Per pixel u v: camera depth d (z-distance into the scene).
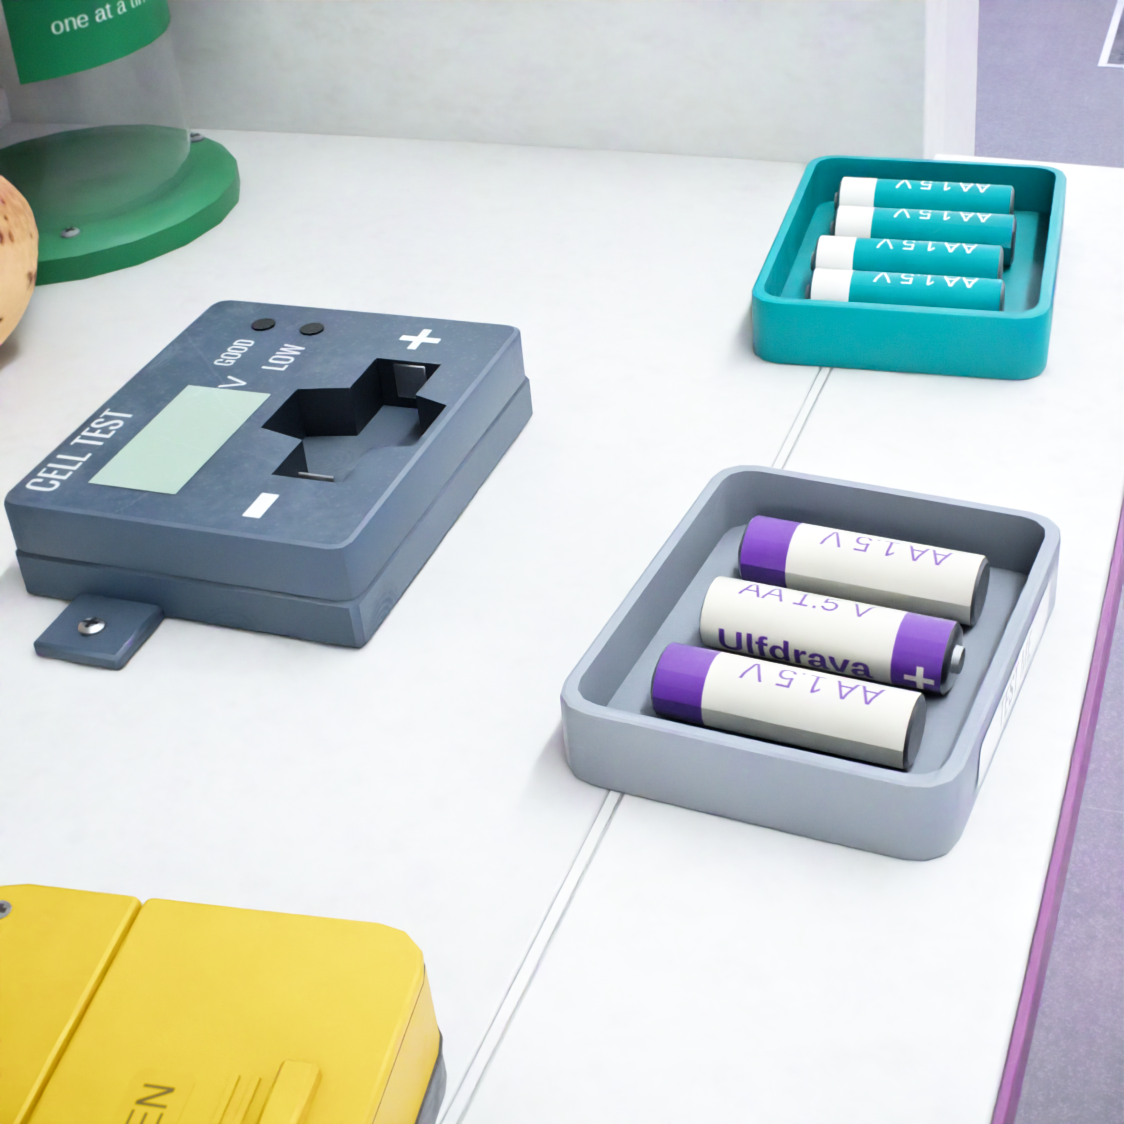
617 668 0.350
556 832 0.326
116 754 0.352
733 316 0.488
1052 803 0.322
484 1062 0.283
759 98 0.566
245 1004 0.255
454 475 0.407
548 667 0.366
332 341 0.436
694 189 0.561
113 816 0.337
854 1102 0.271
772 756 0.312
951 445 0.425
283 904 0.315
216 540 0.370
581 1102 0.275
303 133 0.629
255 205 0.577
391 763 0.345
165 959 0.263
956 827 0.312
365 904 0.314
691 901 0.309
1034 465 0.416
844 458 0.424
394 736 0.351
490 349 0.426
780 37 0.552
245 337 0.441
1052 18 3.439
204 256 0.547
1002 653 0.330
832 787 0.310
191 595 0.381
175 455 0.395
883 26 0.539
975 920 0.300
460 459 0.409
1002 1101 0.268
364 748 0.349
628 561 0.395
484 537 0.407
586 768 0.333
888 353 0.453
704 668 0.333
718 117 0.574
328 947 0.263
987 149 2.905
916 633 0.338
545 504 0.416
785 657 0.349
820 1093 0.273
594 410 0.451
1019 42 3.331
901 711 0.319
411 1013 0.254
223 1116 0.238
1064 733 0.337
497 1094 0.277
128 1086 0.243
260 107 0.629
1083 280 0.492
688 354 0.471
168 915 0.271
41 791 0.344
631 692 0.351
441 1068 0.271
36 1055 0.249
